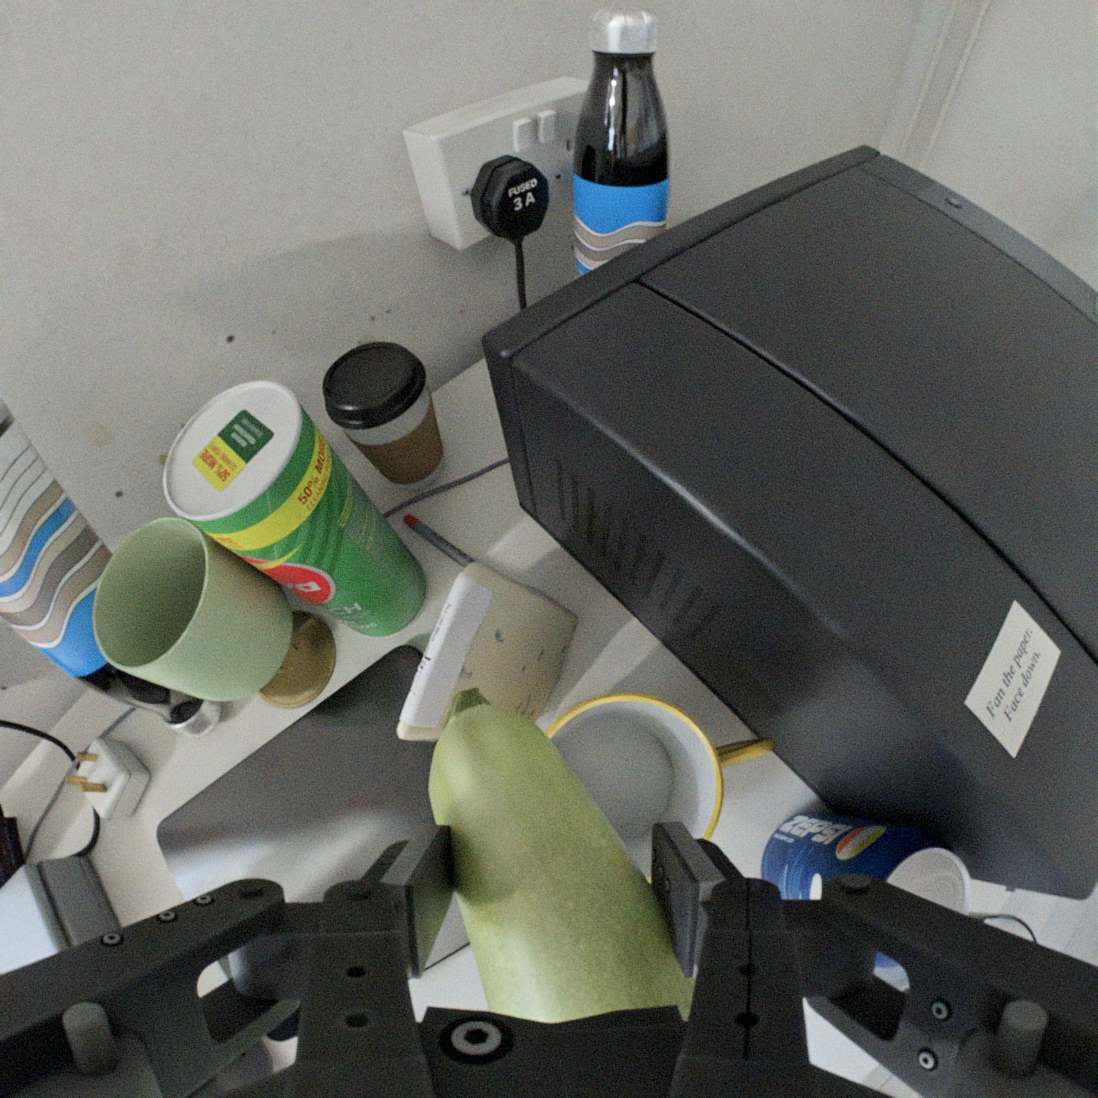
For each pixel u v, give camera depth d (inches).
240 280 9.59
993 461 6.09
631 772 10.39
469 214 10.97
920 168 23.81
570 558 12.92
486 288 15.29
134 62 4.56
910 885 5.17
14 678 10.66
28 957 6.54
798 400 6.85
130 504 11.19
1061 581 5.15
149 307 8.37
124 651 7.60
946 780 5.05
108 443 9.64
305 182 8.89
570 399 7.19
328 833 10.05
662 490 6.74
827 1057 6.93
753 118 16.38
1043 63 12.32
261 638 8.68
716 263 8.32
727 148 17.08
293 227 9.55
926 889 5.09
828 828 7.61
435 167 9.58
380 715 11.18
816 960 2.21
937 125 20.35
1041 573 5.26
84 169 5.35
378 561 9.78
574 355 7.52
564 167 11.56
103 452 9.66
